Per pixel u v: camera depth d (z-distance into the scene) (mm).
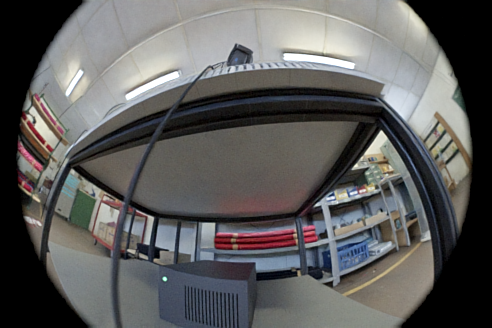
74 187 1281
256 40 1505
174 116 180
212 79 155
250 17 1175
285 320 183
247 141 289
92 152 225
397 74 1260
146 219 1585
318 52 1547
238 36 1447
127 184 502
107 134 229
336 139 279
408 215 821
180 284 217
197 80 145
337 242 1167
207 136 273
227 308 178
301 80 154
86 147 245
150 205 803
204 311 171
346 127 245
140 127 188
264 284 558
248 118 189
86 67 989
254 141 290
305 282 479
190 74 1932
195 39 1418
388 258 530
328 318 132
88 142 217
